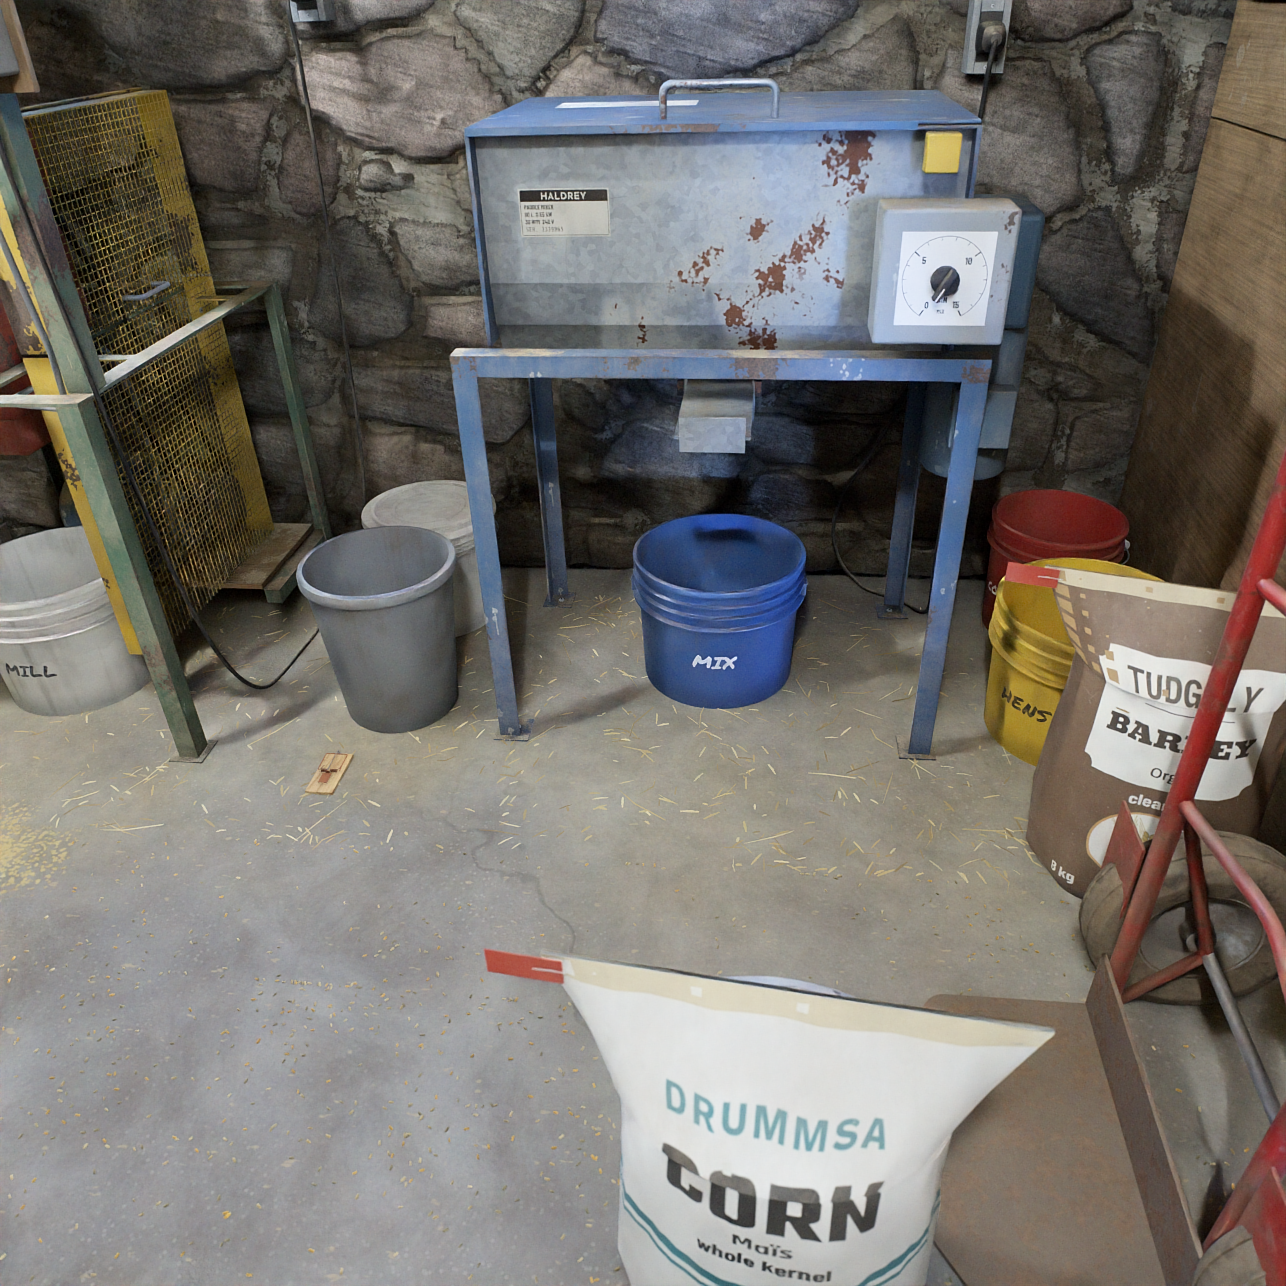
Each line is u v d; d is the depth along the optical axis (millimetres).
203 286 1868
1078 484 2035
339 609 1587
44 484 2282
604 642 1983
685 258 1341
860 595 2105
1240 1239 835
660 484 2108
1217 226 1601
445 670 1748
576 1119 1151
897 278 1224
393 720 1738
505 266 1372
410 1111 1164
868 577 2167
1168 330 1789
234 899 1446
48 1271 1022
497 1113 1160
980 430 1357
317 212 1897
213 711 1828
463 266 1913
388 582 1828
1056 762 1335
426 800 1612
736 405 1480
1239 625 916
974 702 1787
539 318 1415
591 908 1415
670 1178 770
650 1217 817
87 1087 1199
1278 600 864
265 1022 1271
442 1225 1054
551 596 2113
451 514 1930
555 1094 1178
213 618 2102
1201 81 1626
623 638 1993
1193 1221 1033
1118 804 1276
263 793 1637
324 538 2190
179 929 1402
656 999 755
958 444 1371
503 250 1360
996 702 1669
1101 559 1795
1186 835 1063
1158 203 1737
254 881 1475
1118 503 2017
